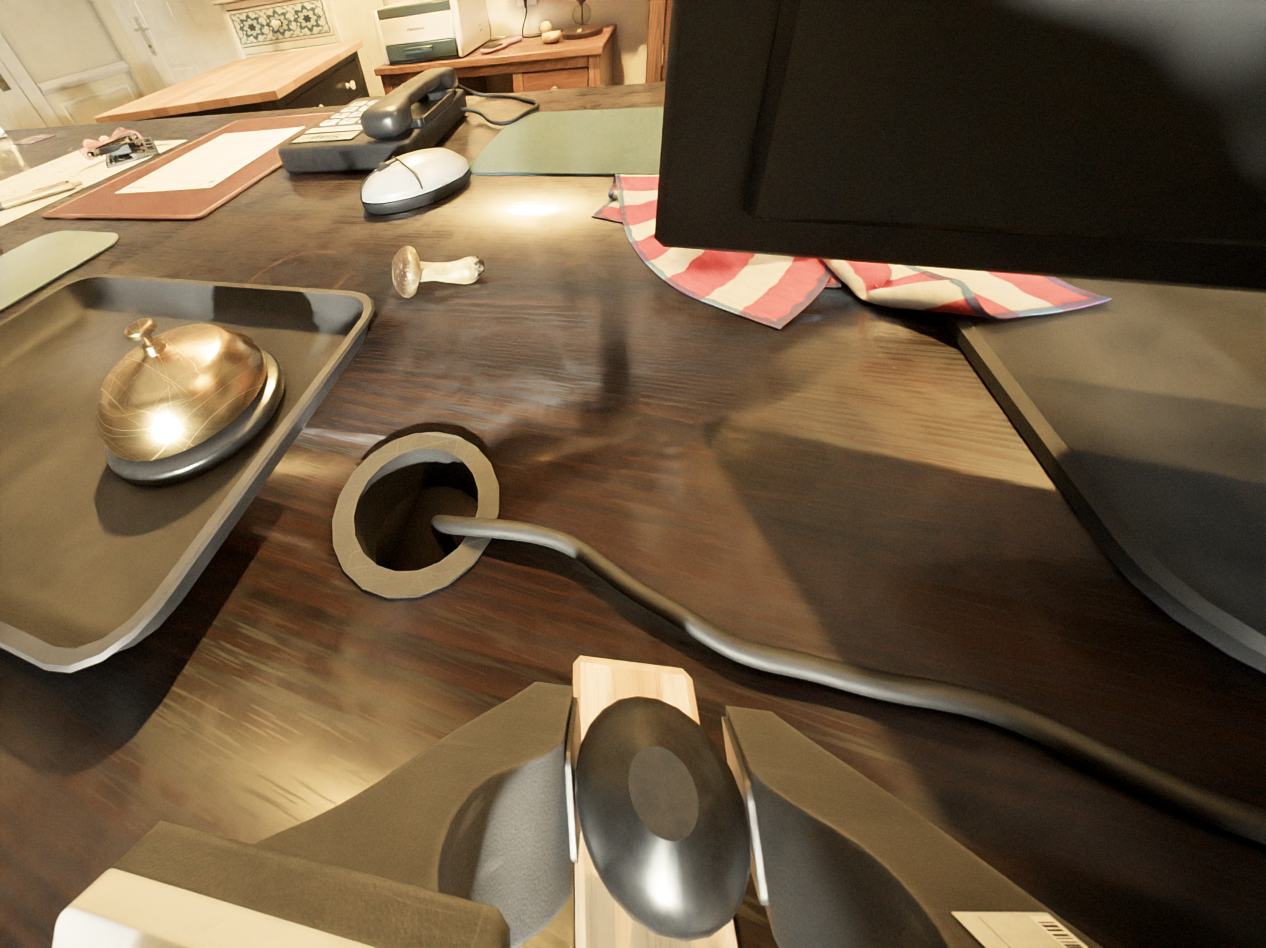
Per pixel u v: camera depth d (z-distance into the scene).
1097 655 0.124
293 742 0.135
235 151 0.645
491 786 0.074
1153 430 0.156
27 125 2.441
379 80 2.157
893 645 0.132
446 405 0.227
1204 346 0.177
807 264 0.266
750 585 0.148
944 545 0.149
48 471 0.230
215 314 0.318
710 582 0.151
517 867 0.073
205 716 0.143
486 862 0.071
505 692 0.137
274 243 0.401
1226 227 0.121
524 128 0.535
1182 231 0.124
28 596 0.178
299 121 0.730
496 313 0.278
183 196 0.528
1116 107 0.116
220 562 0.181
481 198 0.409
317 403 0.230
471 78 2.038
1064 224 0.133
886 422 0.185
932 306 0.212
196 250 0.414
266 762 0.132
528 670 0.140
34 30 2.447
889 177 0.143
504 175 0.442
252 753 0.134
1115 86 0.114
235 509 0.183
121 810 0.129
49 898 0.118
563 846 0.078
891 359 0.209
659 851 0.067
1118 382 0.171
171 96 1.396
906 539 0.152
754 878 0.075
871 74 0.130
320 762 0.131
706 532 0.163
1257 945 0.089
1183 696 0.116
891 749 0.116
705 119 0.161
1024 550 0.145
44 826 0.129
